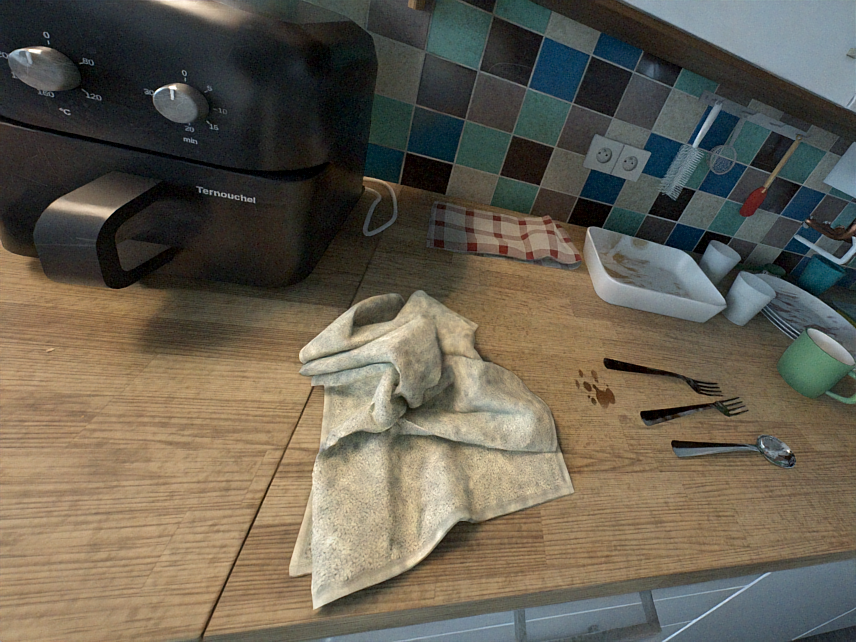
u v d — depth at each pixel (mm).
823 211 988
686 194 875
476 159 735
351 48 402
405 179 730
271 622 216
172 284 379
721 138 812
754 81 453
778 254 1047
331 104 359
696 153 774
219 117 298
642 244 788
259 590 225
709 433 459
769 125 809
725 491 397
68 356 294
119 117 286
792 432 513
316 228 403
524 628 322
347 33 416
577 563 294
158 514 238
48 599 197
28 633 187
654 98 735
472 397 350
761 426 502
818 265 985
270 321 381
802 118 769
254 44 288
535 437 352
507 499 312
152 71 274
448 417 340
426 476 299
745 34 355
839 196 969
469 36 619
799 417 547
